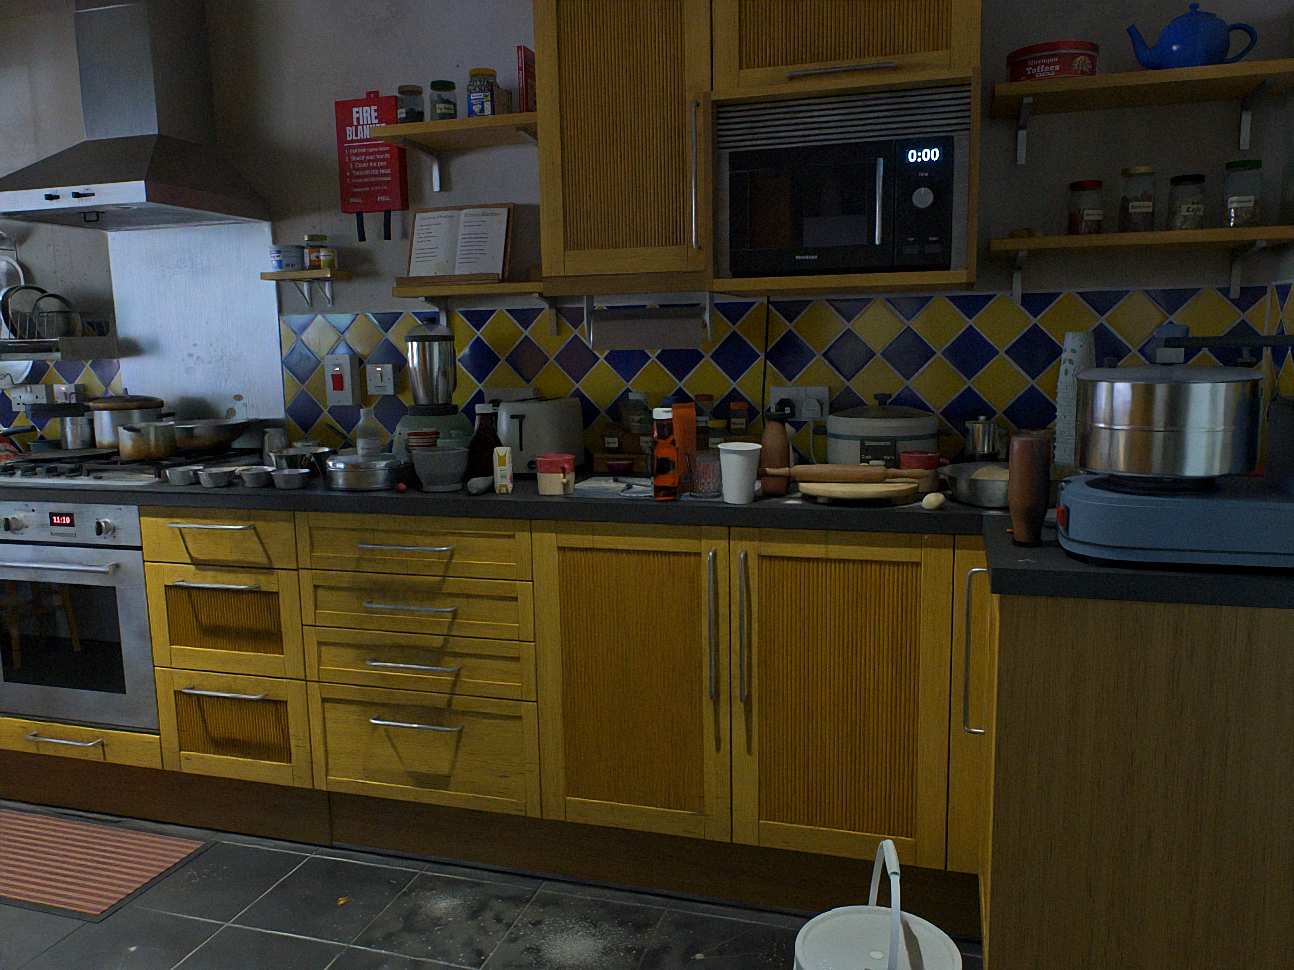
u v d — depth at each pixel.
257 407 3.044
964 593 1.931
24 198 2.591
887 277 2.068
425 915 2.216
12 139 3.178
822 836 2.087
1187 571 1.414
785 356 2.562
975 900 2.073
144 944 2.130
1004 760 1.498
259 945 2.117
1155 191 2.274
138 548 2.514
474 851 2.412
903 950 1.696
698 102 2.204
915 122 2.058
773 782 2.105
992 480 1.902
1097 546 1.448
